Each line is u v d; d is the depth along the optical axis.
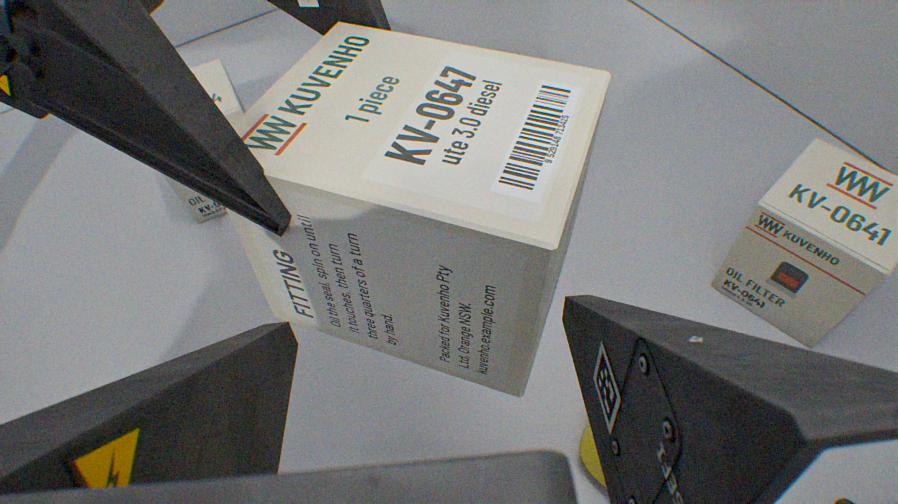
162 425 0.078
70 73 0.138
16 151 0.612
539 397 0.401
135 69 0.117
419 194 0.144
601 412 0.116
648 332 0.088
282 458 0.389
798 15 0.507
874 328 0.411
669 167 0.522
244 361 0.110
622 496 0.105
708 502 0.067
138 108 0.141
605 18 0.673
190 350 0.446
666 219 0.486
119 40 0.113
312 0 0.203
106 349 0.452
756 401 0.054
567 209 0.142
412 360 0.205
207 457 0.090
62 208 0.553
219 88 0.475
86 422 0.065
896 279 0.433
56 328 0.468
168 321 0.463
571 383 0.405
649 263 0.461
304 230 0.165
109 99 0.142
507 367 0.184
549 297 0.179
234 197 0.154
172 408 0.081
